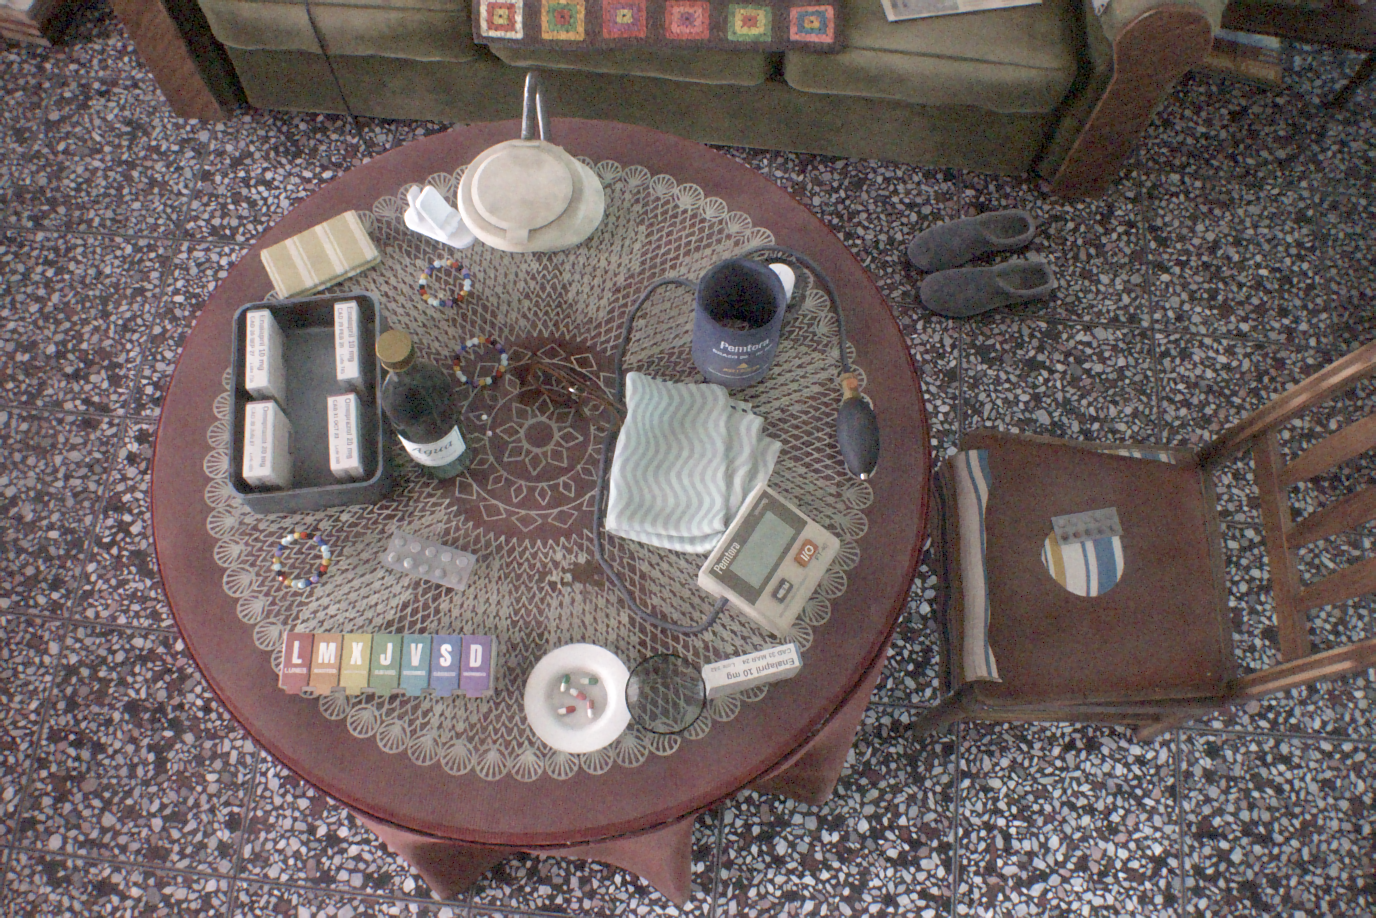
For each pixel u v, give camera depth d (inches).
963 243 85.99
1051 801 73.53
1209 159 92.76
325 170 89.63
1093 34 75.21
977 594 60.15
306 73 83.22
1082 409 83.91
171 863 70.41
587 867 71.28
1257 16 89.40
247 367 47.52
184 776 72.42
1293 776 74.44
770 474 49.61
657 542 48.24
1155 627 59.12
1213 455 62.37
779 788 70.90
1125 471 62.48
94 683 74.38
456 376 50.83
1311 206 91.44
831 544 47.58
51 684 74.24
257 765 72.86
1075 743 74.95
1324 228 90.68
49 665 74.70
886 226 89.16
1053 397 84.19
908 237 88.86
